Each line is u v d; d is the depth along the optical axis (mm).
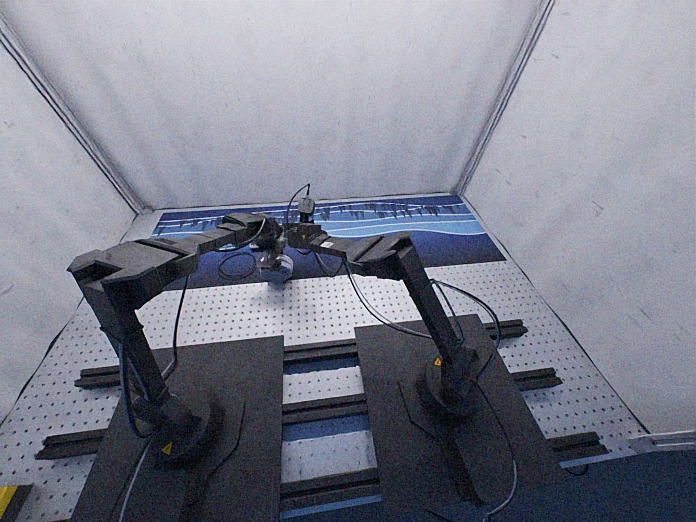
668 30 497
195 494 459
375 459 540
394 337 676
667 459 1225
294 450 548
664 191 518
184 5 645
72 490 499
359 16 701
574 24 666
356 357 684
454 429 501
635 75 552
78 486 503
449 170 1139
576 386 645
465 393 461
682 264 505
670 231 516
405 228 1040
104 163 887
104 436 521
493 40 784
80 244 798
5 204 614
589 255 670
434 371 541
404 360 636
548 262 796
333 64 780
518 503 1113
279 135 923
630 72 559
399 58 788
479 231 1035
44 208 702
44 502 487
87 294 287
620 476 1180
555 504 1113
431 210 1124
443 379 467
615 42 579
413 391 580
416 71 822
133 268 288
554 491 1141
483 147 1026
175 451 443
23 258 644
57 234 730
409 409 556
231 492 468
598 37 613
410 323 704
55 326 705
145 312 763
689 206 486
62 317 723
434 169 1117
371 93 856
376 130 953
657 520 1085
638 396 592
